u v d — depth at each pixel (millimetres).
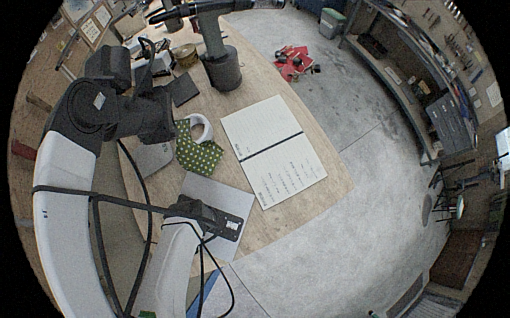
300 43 1502
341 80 1378
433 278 695
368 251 1014
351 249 1029
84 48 229
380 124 1271
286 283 982
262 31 1556
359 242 1039
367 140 1232
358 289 926
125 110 129
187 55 463
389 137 1242
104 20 338
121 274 217
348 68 1425
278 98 476
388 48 1231
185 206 272
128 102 127
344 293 928
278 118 460
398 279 896
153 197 417
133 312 72
